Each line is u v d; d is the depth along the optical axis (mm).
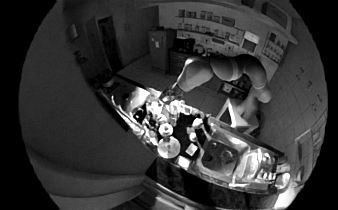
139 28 2746
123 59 2943
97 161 96
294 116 545
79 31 1076
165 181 331
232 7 929
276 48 972
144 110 969
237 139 757
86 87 62
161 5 1688
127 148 164
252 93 730
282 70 997
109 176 122
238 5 727
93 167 89
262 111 1629
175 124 858
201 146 742
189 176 346
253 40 1177
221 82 1993
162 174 352
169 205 227
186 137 797
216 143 892
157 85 2491
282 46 767
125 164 177
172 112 843
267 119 1319
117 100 919
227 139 837
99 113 86
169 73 2706
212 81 2117
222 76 456
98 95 1123
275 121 1027
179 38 1989
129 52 3018
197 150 721
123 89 1027
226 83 2164
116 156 138
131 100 919
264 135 1222
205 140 772
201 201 258
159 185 302
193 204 247
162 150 639
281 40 740
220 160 781
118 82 1037
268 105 1431
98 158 98
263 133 1283
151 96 1094
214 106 2077
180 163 630
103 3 1056
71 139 55
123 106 871
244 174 527
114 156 133
